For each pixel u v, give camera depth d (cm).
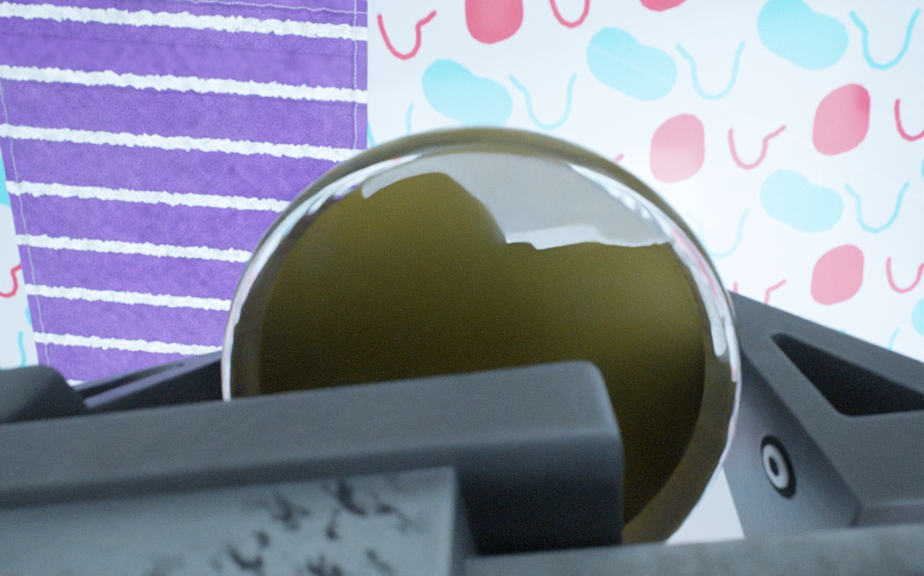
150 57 37.0
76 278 41.7
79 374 44.1
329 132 38.3
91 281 41.8
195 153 38.8
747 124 38.3
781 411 6.3
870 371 6.4
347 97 37.6
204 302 42.2
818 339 7.1
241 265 41.3
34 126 38.4
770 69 37.2
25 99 37.9
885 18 36.2
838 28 36.4
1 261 41.7
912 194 39.6
